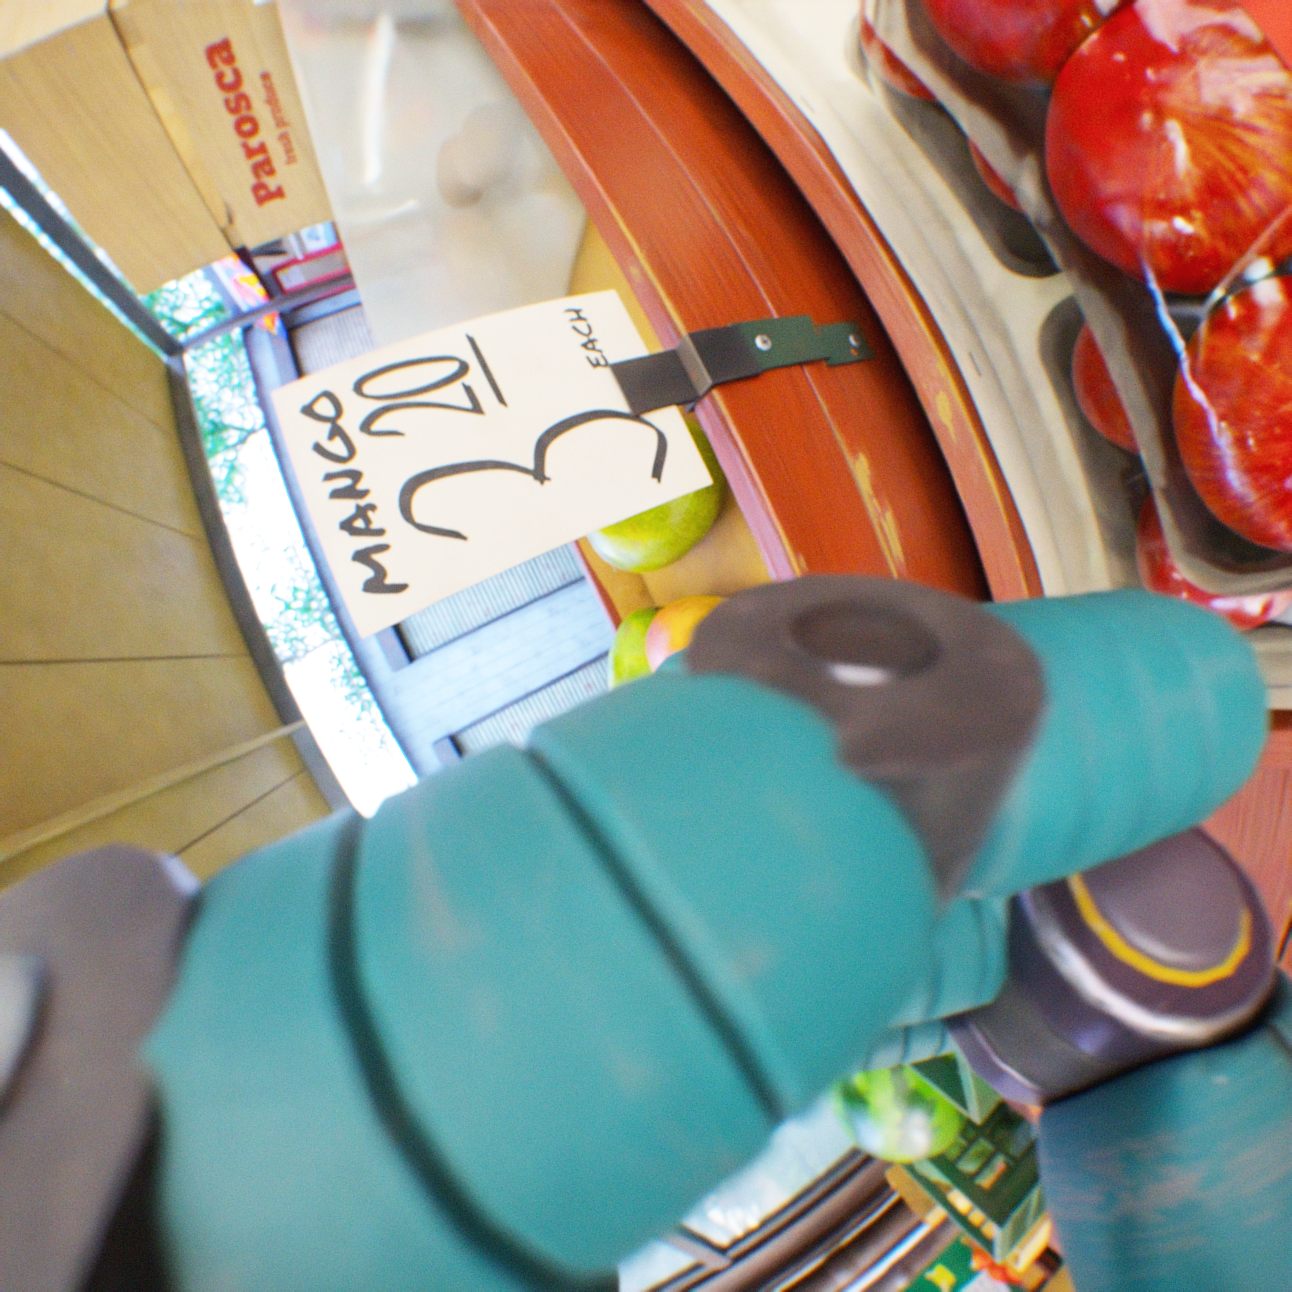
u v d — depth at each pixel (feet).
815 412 0.522
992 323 0.501
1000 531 0.492
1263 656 0.328
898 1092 0.986
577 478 0.440
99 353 3.019
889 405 0.624
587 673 15.247
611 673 1.180
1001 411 0.516
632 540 0.811
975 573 0.681
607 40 0.453
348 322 12.545
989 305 0.491
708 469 0.718
